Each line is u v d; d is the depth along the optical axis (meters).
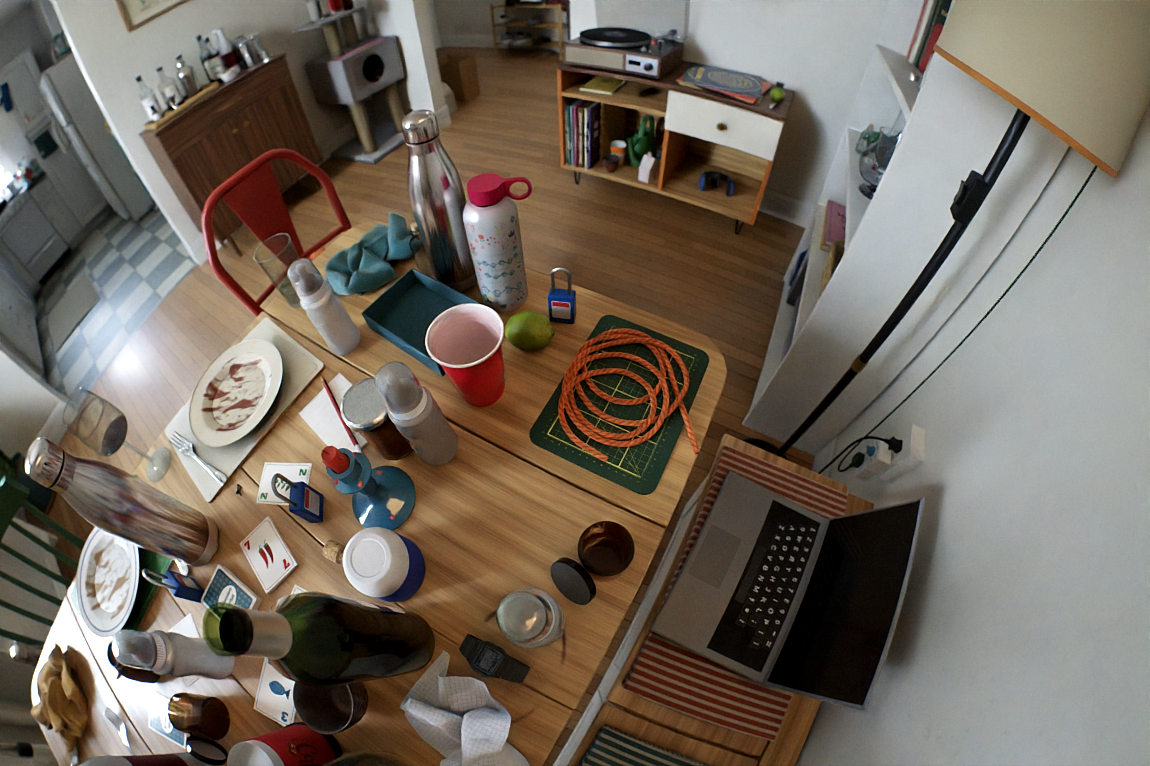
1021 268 0.475
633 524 0.489
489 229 0.532
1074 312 0.330
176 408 1.434
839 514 0.731
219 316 1.725
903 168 0.559
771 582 0.657
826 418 1.143
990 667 0.277
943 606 0.422
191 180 1.460
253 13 1.479
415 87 2.381
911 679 0.400
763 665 0.580
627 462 0.530
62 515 1.091
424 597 0.441
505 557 0.469
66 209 2.189
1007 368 0.472
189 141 1.354
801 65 1.377
